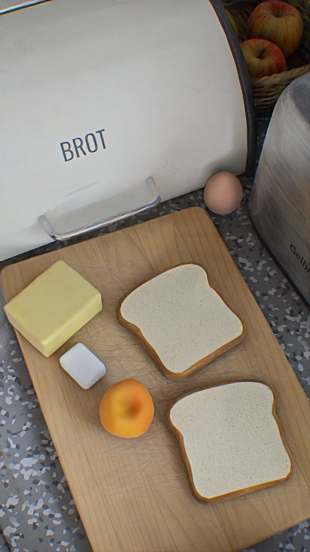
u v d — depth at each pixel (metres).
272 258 0.667
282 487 0.530
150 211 0.706
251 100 0.661
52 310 0.580
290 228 0.606
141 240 0.661
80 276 0.600
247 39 0.831
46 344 0.566
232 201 0.674
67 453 0.542
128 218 0.700
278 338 0.628
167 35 0.627
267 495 0.526
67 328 0.580
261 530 0.509
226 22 0.639
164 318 0.601
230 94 0.654
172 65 0.628
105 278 0.636
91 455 0.541
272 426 0.547
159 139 0.645
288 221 0.604
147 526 0.510
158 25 0.626
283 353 0.598
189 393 0.562
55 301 0.585
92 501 0.520
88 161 0.625
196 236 0.666
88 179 0.635
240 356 0.595
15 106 0.587
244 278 0.664
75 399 0.569
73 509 0.535
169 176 0.676
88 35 0.609
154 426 0.557
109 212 0.676
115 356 0.592
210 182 0.675
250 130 0.680
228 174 0.666
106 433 0.553
